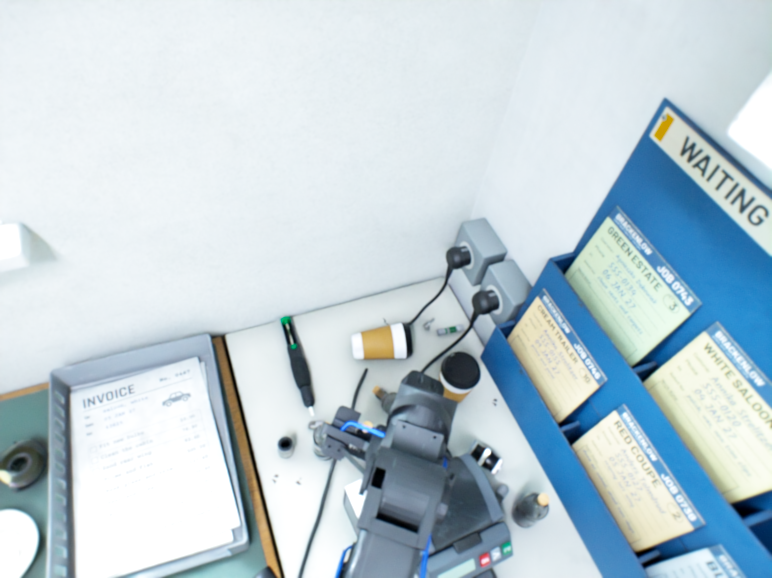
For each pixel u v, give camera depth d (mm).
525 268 847
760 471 514
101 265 741
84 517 755
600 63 600
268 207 769
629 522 661
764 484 513
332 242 886
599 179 647
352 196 815
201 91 593
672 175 540
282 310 991
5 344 794
